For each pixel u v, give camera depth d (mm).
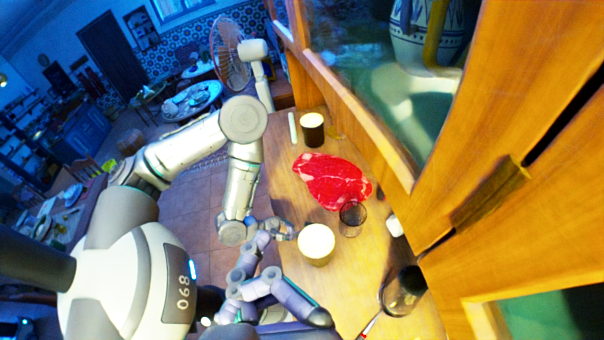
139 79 3623
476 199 64
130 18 2728
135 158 307
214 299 412
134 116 3572
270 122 879
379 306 387
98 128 3163
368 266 452
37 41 2096
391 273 428
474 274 69
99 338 124
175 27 3066
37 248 125
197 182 1966
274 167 712
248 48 852
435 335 308
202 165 2103
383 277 427
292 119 831
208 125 320
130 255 198
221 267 1380
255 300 102
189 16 2989
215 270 1371
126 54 3122
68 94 3160
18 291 937
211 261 1421
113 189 247
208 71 2505
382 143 156
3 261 88
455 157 74
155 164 294
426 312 347
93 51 2788
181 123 1945
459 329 78
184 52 3411
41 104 2919
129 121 3487
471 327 68
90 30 2470
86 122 2853
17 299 541
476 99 54
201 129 317
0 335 730
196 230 1617
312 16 222
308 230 440
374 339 342
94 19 2351
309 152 725
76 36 2420
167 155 306
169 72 3432
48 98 3004
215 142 330
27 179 2432
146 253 211
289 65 718
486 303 68
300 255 507
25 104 2497
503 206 51
